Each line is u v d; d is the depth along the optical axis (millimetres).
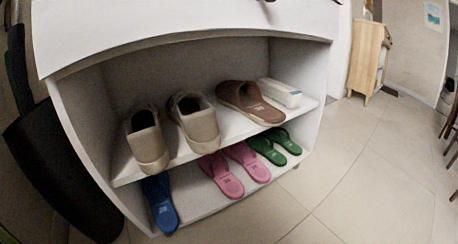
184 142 320
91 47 113
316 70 452
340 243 323
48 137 174
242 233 415
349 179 539
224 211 489
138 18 130
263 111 389
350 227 360
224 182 466
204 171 513
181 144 315
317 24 282
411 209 296
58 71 104
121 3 110
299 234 388
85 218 249
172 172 522
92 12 94
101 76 314
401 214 306
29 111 122
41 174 147
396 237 243
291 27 249
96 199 305
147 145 216
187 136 287
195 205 410
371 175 526
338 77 1215
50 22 61
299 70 513
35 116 137
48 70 84
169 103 385
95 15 98
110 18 111
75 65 118
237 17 193
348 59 1095
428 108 1155
